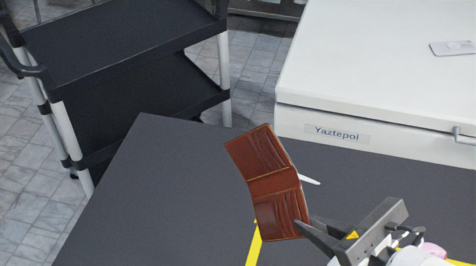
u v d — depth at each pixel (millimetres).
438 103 1424
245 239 1238
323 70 1538
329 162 1403
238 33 3197
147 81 2139
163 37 1783
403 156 1541
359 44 1624
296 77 1518
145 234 1255
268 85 2842
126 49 1739
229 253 1212
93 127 1955
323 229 800
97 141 1903
